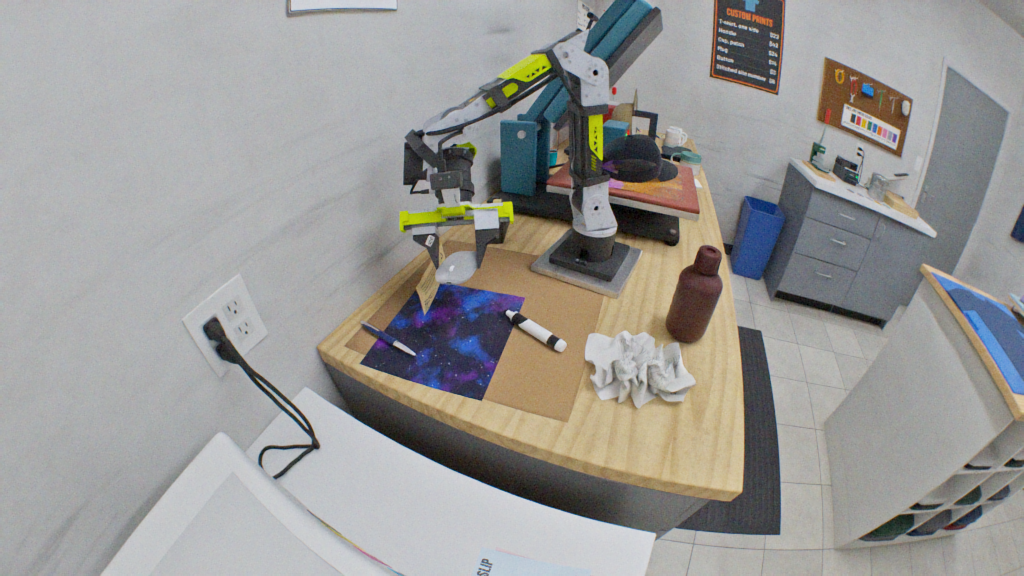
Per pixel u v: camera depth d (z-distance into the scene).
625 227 0.883
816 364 1.420
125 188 0.199
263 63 0.331
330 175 0.522
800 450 1.035
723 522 0.865
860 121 1.376
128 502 0.174
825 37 1.244
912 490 0.396
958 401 0.344
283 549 0.183
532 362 0.552
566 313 0.650
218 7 0.226
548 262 0.764
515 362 0.553
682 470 0.379
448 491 0.412
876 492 0.559
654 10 0.544
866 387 0.867
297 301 0.510
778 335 1.640
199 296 0.330
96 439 0.154
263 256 0.429
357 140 0.557
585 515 0.519
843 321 1.676
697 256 0.514
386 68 0.560
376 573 0.189
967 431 0.271
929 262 1.441
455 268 0.533
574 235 0.737
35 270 0.094
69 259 0.138
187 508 0.178
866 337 1.519
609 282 0.704
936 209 1.251
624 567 0.312
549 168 1.215
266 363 0.457
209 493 0.203
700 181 1.313
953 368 0.403
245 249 0.396
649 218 0.923
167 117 0.228
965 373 0.345
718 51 1.672
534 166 0.980
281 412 0.487
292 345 0.510
